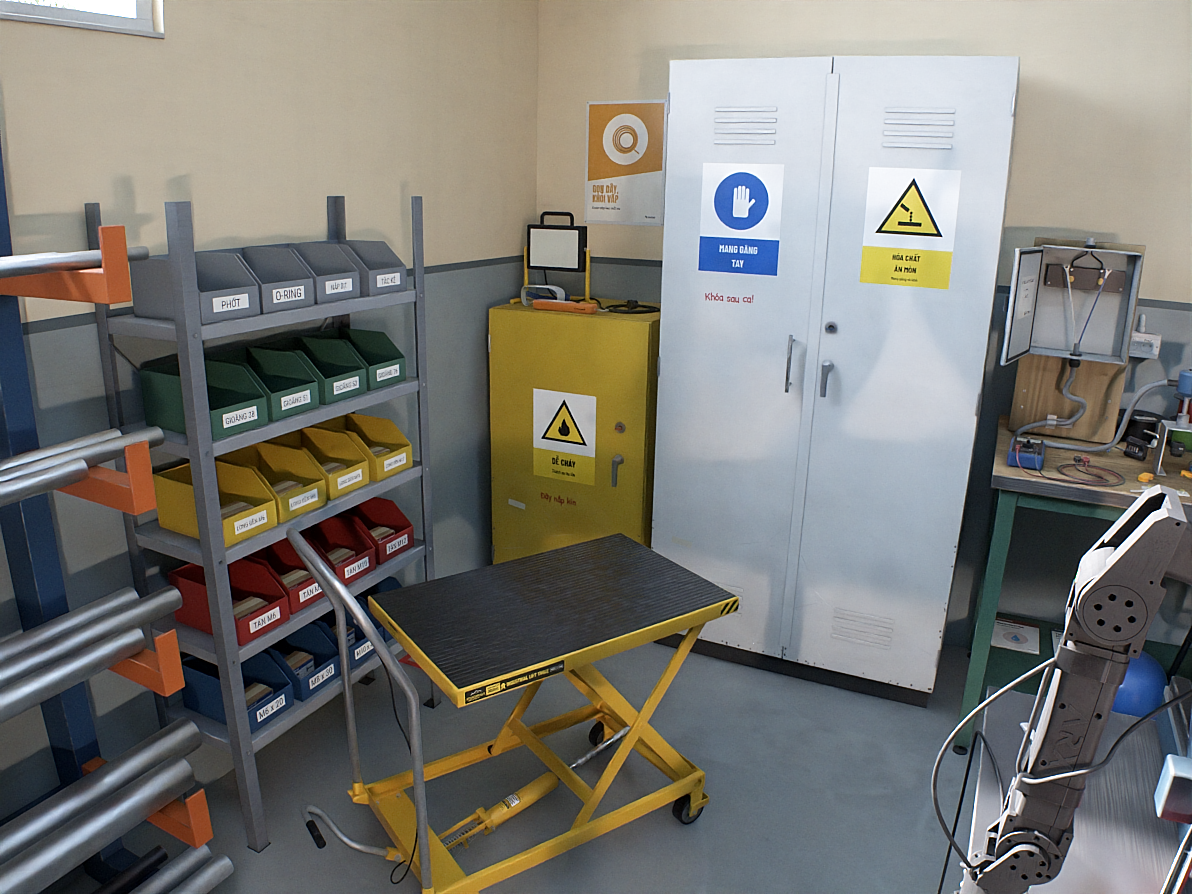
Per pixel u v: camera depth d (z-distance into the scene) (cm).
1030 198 253.6
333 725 247.0
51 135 156.5
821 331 242.9
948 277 224.0
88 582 178.9
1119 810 93.5
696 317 258.5
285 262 192.2
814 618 265.7
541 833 206.9
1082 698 68.3
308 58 214.0
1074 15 234.9
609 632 178.0
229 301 169.8
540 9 307.9
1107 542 68.8
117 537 184.5
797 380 249.6
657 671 281.4
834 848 202.6
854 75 221.5
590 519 298.0
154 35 172.3
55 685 134.3
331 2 217.5
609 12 296.9
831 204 232.9
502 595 193.3
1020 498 213.9
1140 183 238.7
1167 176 235.0
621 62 299.8
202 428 166.3
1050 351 237.2
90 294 128.0
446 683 159.6
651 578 203.4
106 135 167.4
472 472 315.5
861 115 223.4
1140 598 62.9
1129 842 88.3
